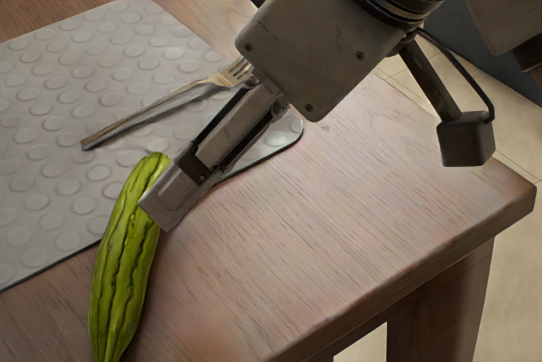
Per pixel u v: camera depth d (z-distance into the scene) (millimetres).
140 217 614
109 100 774
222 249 648
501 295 1615
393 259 644
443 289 731
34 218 663
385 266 639
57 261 632
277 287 622
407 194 696
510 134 1965
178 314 601
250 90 479
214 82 784
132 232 603
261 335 590
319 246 652
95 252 642
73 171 704
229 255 643
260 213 677
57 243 644
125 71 807
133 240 598
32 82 792
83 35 851
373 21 440
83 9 891
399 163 724
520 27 399
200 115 761
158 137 738
